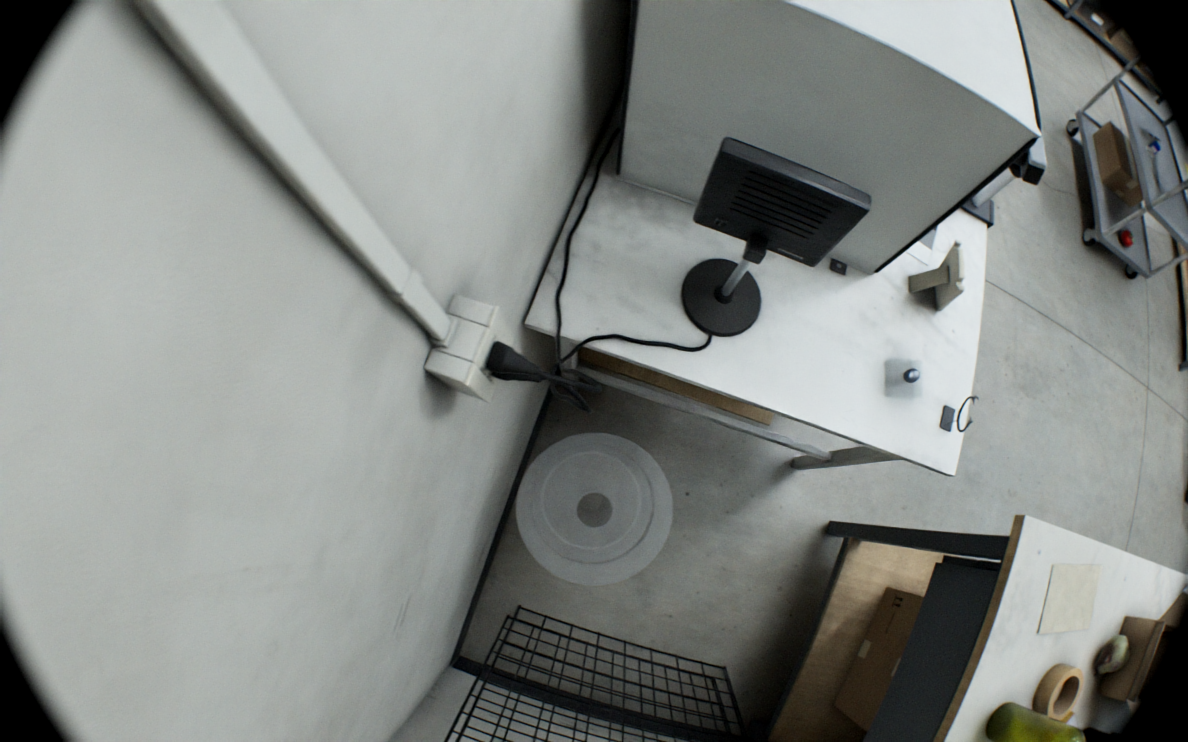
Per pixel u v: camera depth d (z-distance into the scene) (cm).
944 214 66.0
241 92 15.9
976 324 89.7
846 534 142.3
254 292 23.7
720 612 153.1
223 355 22.7
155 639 20.2
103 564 16.2
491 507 124.9
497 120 46.5
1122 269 175.9
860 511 158.2
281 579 34.4
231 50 14.3
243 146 18.9
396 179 33.7
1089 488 158.5
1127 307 172.5
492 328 53.4
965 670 68.2
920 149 57.1
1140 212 132.7
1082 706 62.6
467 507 96.7
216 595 26.1
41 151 9.1
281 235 24.2
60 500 13.4
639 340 87.8
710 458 160.9
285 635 36.6
